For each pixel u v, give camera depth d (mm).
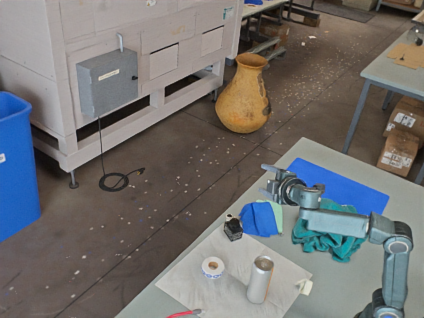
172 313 1160
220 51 3393
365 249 1430
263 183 1675
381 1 6985
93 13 2149
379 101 4230
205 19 3030
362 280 1319
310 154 1880
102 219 2519
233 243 1394
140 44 2558
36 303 2020
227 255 1349
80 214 2536
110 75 2293
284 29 5122
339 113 3934
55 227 2431
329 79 4565
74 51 2159
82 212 2551
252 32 4743
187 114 3648
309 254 1387
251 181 2960
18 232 2374
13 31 2150
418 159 3405
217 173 2998
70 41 2100
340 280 1310
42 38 2028
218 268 1277
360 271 1348
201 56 3189
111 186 2773
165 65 2859
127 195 2716
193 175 2953
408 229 869
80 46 2166
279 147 3355
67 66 2161
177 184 2855
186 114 3646
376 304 986
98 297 2079
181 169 2997
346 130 3683
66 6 1997
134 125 2953
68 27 2056
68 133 2345
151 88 2829
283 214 1536
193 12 2858
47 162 2917
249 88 3204
